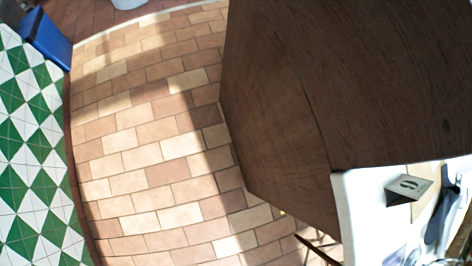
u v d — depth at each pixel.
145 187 1.174
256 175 0.799
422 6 0.053
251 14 0.374
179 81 1.329
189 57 1.371
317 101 0.257
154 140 1.239
